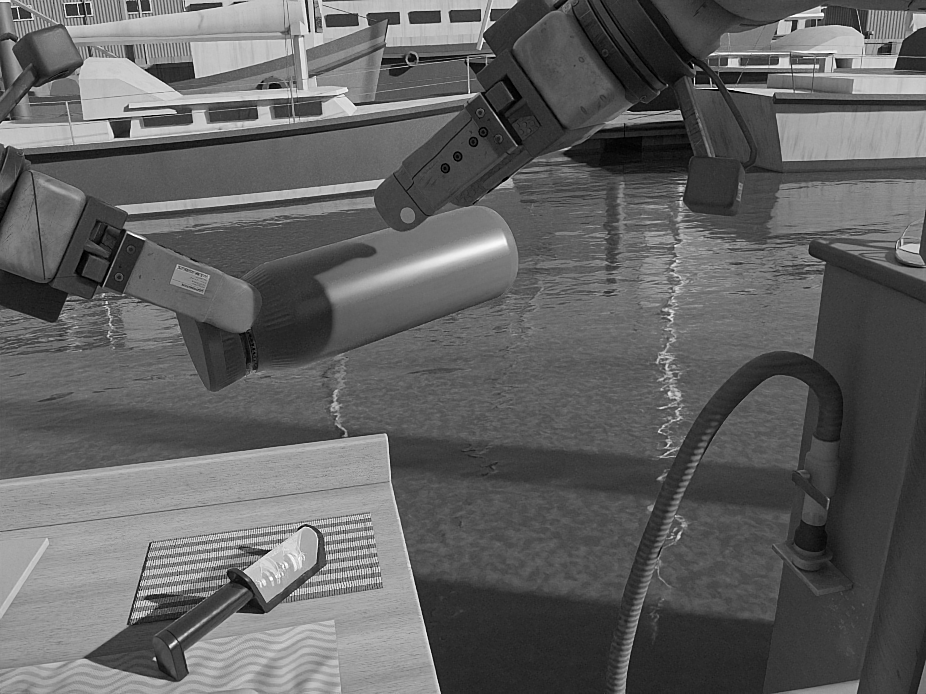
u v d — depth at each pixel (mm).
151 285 391
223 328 423
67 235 369
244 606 962
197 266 403
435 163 381
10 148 378
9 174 366
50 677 854
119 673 859
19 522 1133
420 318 538
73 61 398
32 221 358
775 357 1174
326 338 492
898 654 94
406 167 387
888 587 99
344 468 1211
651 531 1281
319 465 1201
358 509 1167
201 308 409
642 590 1322
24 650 897
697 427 1207
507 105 361
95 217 374
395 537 1096
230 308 421
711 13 347
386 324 519
